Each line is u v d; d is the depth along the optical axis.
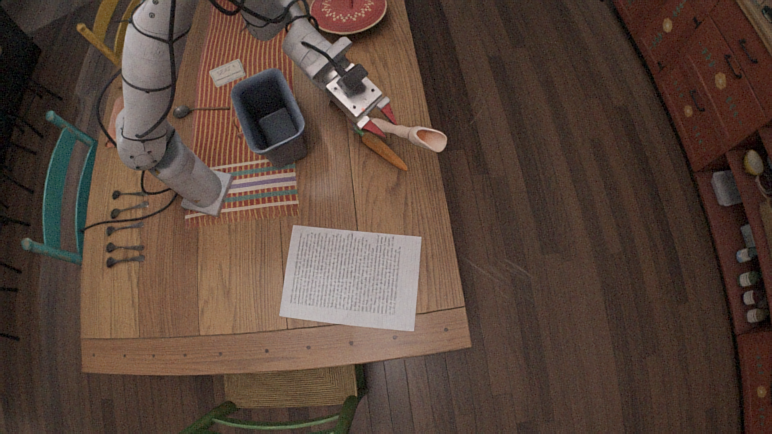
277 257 0.840
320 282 0.822
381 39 1.041
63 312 1.482
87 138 0.951
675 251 1.602
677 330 1.479
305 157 0.919
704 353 1.435
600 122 1.824
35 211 1.658
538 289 1.555
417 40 1.978
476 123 1.809
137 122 0.511
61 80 1.969
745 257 1.408
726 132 1.367
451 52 1.952
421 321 0.797
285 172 0.904
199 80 1.000
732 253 1.492
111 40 2.059
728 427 1.298
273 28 0.620
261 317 0.796
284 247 0.847
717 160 1.493
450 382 1.436
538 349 1.474
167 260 0.833
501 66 1.926
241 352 0.770
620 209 1.671
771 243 1.235
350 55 1.022
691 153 1.632
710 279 1.552
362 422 1.383
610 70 1.943
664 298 1.530
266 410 1.390
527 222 1.650
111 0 1.073
